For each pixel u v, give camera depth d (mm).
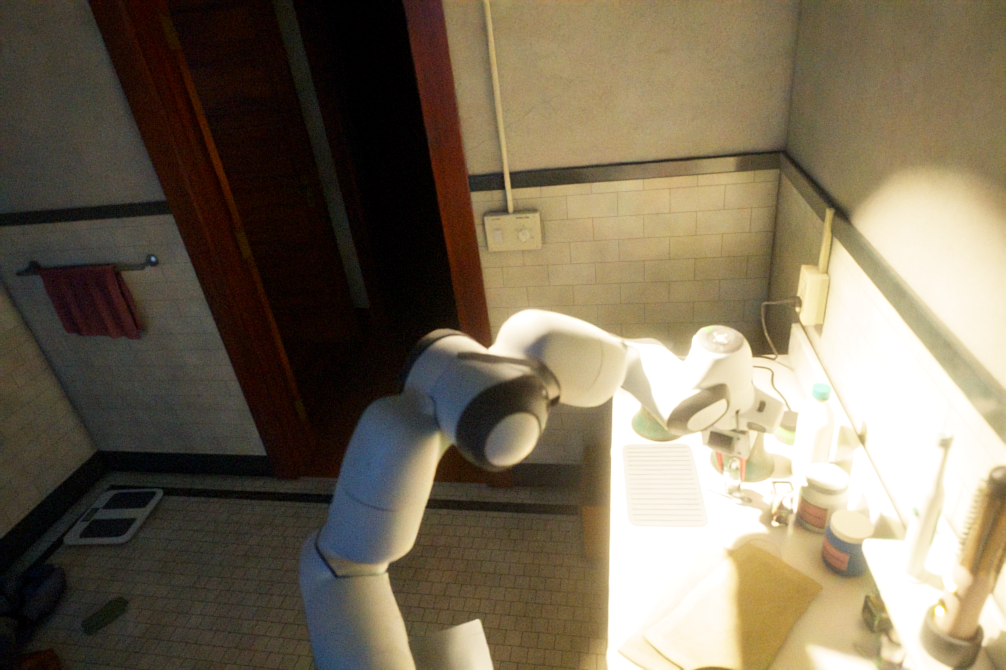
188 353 2491
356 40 5874
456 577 2153
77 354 2617
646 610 1010
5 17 1938
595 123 1755
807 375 1411
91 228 2272
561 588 2057
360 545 708
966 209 798
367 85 5582
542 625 1947
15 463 2525
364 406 3169
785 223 1674
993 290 743
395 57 5366
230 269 2290
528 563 2164
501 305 2100
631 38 1630
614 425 1437
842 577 1014
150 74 1940
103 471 2940
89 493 2840
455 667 1054
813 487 1067
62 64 1980
